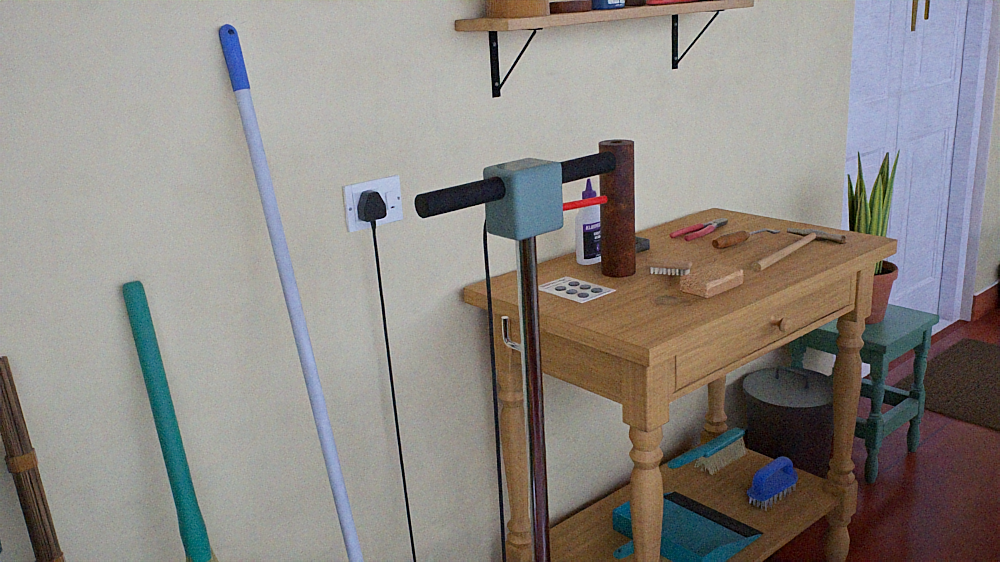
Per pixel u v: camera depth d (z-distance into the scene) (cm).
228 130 141.0
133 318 133.8
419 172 166.5
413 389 175.8
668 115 209.8
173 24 132.3
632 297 165.1
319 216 154.6
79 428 134.9
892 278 241.2
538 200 120.6
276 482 159.5
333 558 171.1
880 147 300.2
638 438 153.3
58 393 131.9
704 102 217.6
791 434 231.9
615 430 220.1
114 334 135.6
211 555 142.0
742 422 257.9
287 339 155.2
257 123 138.8
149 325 134.8
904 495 241.3
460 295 178.9
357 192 157.6
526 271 125.2
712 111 220.4
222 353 147.8
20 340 127.1
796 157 249.0
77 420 134.5
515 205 118.4
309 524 165.9
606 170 131.3
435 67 164.2
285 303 153.6
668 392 152.5
